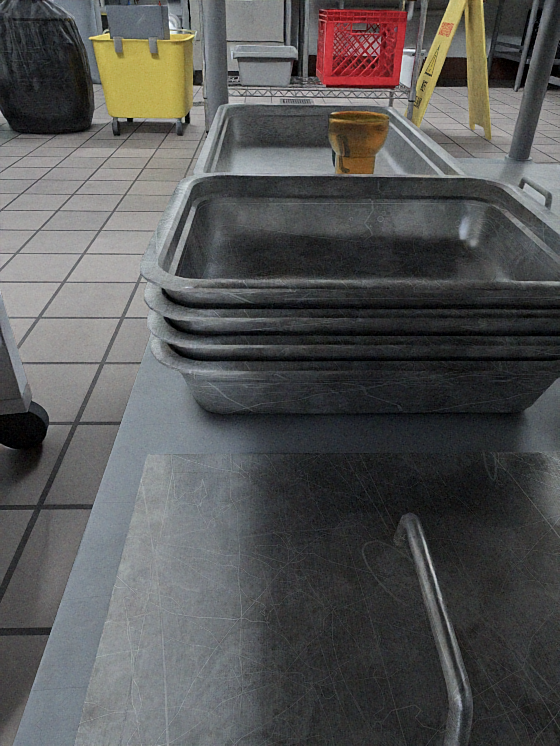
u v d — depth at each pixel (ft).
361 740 0.777
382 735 0.782
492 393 1.341
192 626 0.913
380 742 0.775
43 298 3.717
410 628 0.916
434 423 1.393
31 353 3.148
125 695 0.825
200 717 0.798
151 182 6.058
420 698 0.825
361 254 1.781
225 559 1.022
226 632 0.905
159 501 1.142
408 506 1.137
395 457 1.264
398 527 1.023
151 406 1.432
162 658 0.868
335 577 0.995
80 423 2.643
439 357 1.252
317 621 0.924
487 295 1.164
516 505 1.144
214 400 1.339
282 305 1.177
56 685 0.851
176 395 1.473
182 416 1.400
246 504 1.134
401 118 3.051
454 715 0.733
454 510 1.130
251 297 1.154
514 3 13.717
